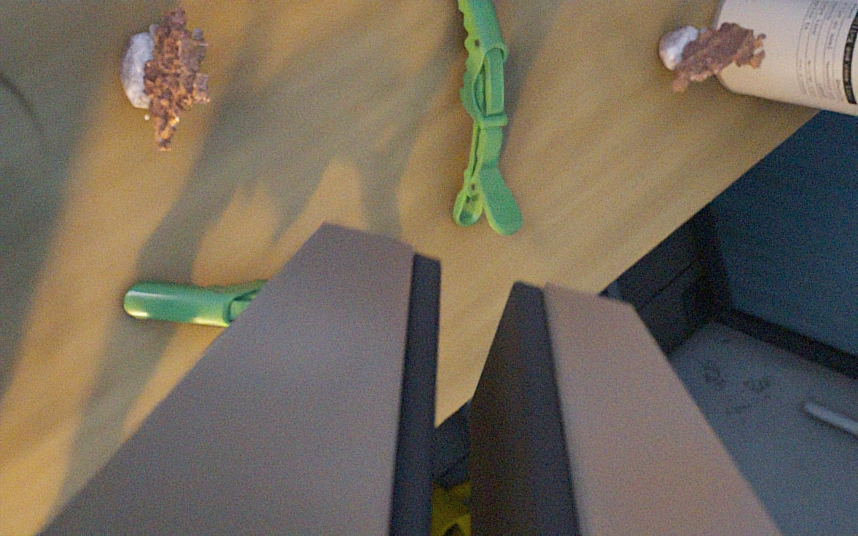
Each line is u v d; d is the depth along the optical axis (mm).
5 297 369
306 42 409
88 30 360
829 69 490
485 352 512
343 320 55
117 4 363
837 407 1765
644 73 522
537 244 512
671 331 1977
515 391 57
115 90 371
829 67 489
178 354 414
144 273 397
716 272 1885
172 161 391
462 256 486
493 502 55
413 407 50
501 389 61
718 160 573
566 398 54
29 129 358
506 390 60
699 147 561
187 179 396
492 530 54
